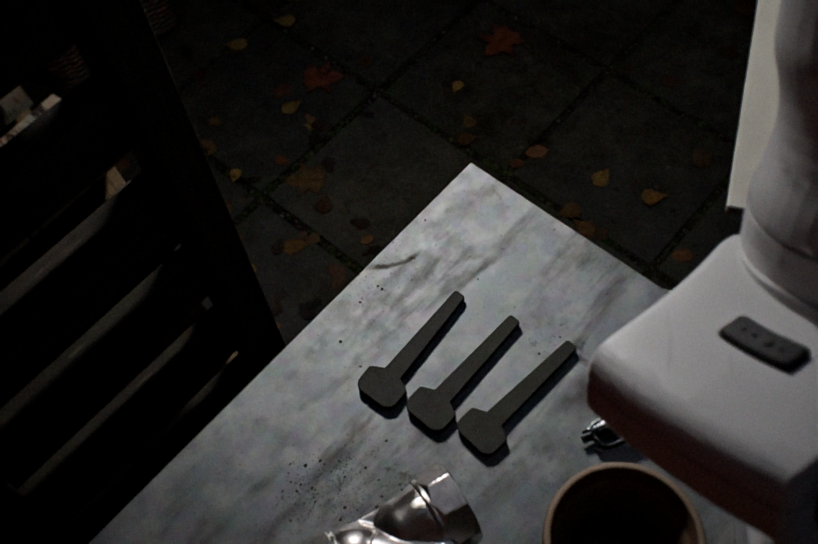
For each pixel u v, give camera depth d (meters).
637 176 1.961
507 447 0.823
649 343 0.239
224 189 2.008
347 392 0.858
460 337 0.877
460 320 0.886
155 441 1.337
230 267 1.169
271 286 1.886
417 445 0.829
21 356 0.990
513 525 0.790
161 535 0.805
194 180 1.016
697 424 0.215
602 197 1.941
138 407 1.225
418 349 0.865
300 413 0.851
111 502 1.311
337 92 2.118
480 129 2.044
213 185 1.047
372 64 2.153
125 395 1.210
